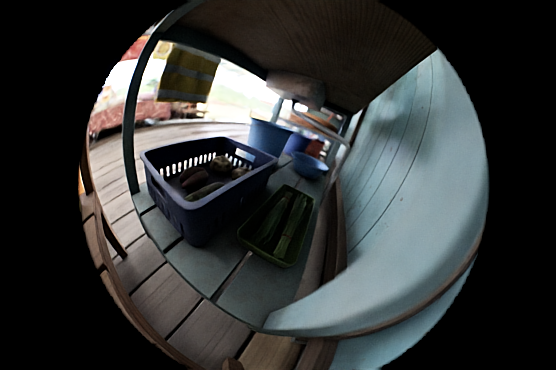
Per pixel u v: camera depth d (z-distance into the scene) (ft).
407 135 0.956
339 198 2.636
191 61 0.786
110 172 1.061
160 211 0.812
